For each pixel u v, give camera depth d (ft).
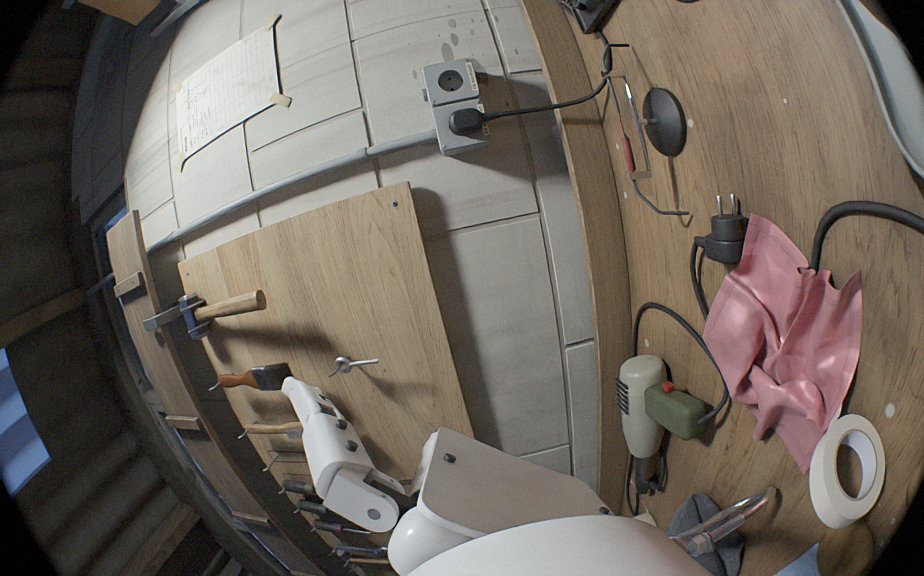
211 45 1.470
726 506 0.771
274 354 1.910
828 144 0.310
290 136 1.688
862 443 0.197
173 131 1.612
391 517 0.238
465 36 1.553
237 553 2.870
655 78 0.910
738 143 0.633
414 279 1.795
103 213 1.860
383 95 1.640
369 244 1.751
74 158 1.531
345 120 1.665
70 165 1.545
